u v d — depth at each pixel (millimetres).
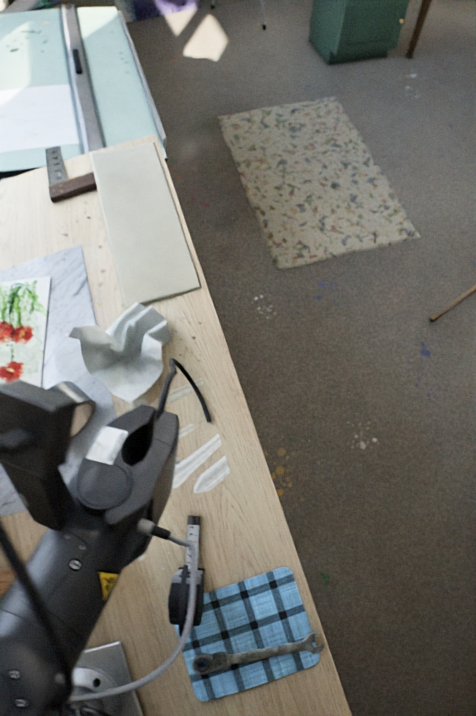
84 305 697
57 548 244
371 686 1186
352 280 1728
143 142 839
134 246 731
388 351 1607
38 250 745
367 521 1381
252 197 1901
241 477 589
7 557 144
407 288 1708
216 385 641
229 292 1721
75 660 214
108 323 685
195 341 669
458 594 1279
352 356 1603
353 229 1822
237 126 2083
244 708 478
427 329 1637
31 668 186
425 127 2072
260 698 483
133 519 273
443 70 2277
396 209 1861
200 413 625
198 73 2270
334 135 2046
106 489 276
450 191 1902
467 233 1809
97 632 516
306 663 496
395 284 1716
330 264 1759
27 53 1053
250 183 1933
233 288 1727
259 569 544
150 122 1023
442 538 1349
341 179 1933
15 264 735
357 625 1260
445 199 1884
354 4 1869
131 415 344
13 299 702
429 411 1515
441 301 1683
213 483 587
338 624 1264
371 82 2217
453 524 1365
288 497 1419
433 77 2245
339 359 1600
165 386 383
